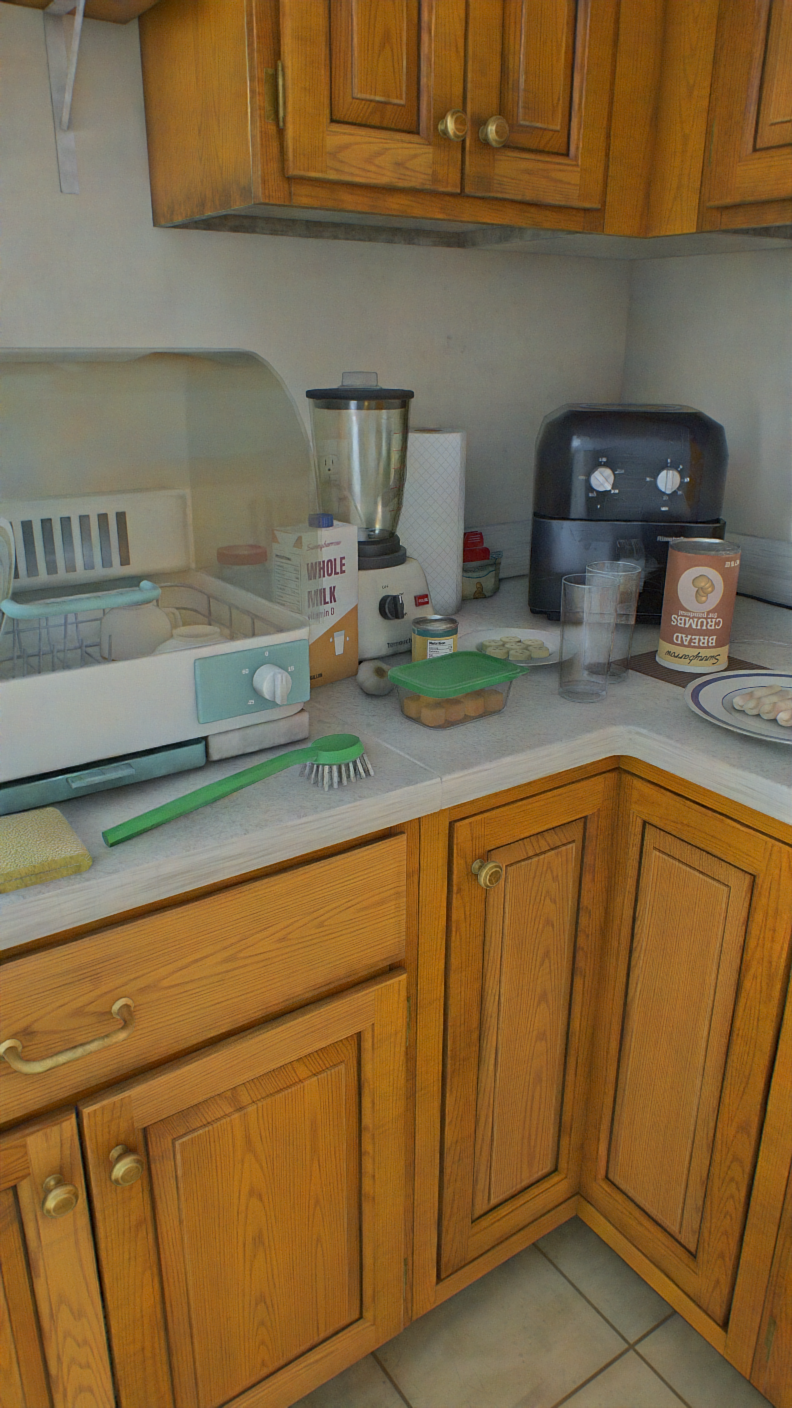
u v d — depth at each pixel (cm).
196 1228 98.4
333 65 103.7
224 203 111.0
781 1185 110.7
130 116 122.5
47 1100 84.3
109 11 114.1
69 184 120.5
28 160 117.5
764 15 115.4
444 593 152.6
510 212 122.8
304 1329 112.9
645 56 127.6
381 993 103.6
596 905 124.6
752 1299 118.0
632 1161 131.5
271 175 104.2
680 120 128.8
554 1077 130.8
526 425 173.7
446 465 145.6
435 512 147.5
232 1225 101.2
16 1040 80.3
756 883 105.6
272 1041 96.7
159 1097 90.7
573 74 121.0
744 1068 111.8
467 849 107.8
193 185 116.3
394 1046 107.3
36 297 122.4
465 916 110.9
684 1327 139.8
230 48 103.4
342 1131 106.6
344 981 100.6
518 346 167.6
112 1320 95.5
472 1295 144.3
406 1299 125.9
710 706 112.1
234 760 101.1
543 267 165.7
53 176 119.6
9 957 80.0
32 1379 92.8
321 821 90.2
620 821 120.5
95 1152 88.3
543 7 114.8
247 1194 101.1
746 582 167.8
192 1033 90.7
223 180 110.1
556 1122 135.7
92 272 125.3
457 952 111.9
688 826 111.6
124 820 88.4
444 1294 130.7
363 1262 116.8
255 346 140.7
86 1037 84.2
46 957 80.2
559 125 120.9
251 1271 104.9
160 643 111.2
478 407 166.5
